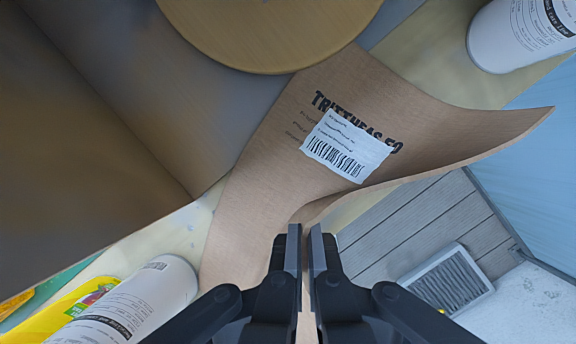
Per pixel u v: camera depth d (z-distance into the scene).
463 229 1.123
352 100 0.231
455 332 0.065
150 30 0.229
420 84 0.230
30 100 0.168
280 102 0.231
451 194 1.100
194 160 0.247
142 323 0.187
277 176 0.238
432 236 1.135
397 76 0.226
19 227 0.114
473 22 0.215
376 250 1.158
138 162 0.219
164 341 0.065
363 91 0.229
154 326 0.196
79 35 0.233
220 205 0.252
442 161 0.160
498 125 0.176
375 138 0.233
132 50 0.233
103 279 0.268
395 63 0.228
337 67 0.223
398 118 0.231
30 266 0.108
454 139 0.191
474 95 0.229
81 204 0.148
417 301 0.075
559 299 0.931
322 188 0.232
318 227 0.119
